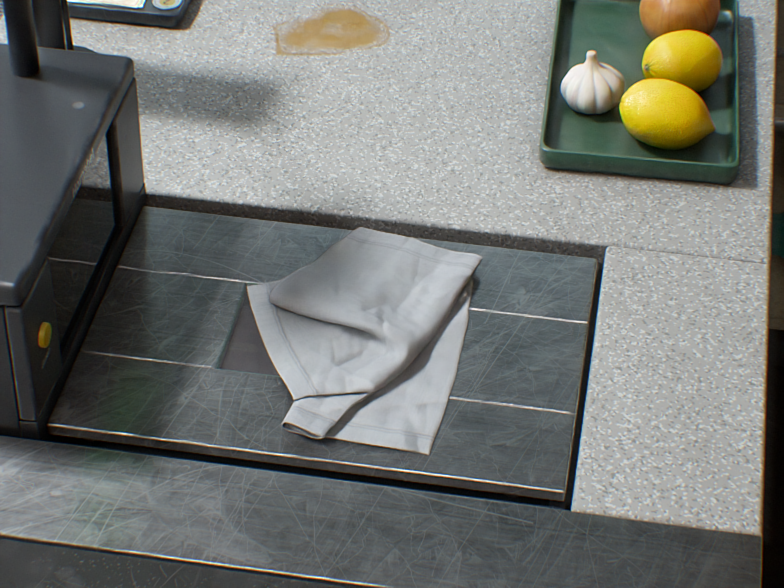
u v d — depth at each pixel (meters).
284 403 1.445
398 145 1.698
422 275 1.553
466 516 1.358
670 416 1.439
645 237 1.603
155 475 1.384
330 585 1.307
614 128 1.714
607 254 1.586
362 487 1.378
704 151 1.690
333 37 1.829
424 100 1.752
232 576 1.312
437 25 1.849
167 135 1.704
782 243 2.751
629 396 1.455
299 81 1.773
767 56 1.817
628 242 1.598
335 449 1.409
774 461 2.627
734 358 1.490
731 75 1.777
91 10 1.837
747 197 1.648
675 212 1.630
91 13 1.840
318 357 1.471
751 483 1.387
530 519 1.356
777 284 2.727
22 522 1.347
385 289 1.536
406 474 1.395
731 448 1.414
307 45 1.819
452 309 1.528
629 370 1.477
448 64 1.798
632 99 1.668
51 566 1.316
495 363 1.483
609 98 1.711
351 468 1.401
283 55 1.805
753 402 1.452
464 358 1.487
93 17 1.842
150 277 1.556
